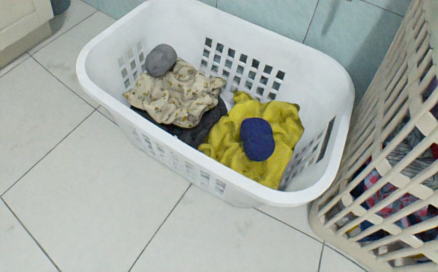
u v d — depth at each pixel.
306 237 0.510
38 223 0.492
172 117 0.597
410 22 0.420
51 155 0.626
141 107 0.646
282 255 0.482
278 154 0.562
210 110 0.727
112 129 0.716
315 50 0.651
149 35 0.781
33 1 0.820
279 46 0.681
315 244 0.498
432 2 0.339
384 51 0.589
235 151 0.585
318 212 0.490
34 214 0.505
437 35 0.290
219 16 0.742
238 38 0.733
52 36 0.982
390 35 0.566
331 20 0.634
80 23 1.055
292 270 0.460
